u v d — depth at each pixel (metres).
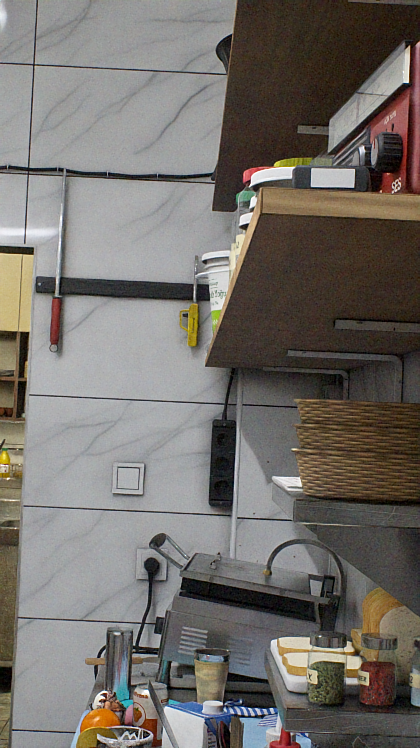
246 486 3.292
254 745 2.360
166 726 1.737
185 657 2.778
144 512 3.356
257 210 0.822
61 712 3.336
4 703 6.197
